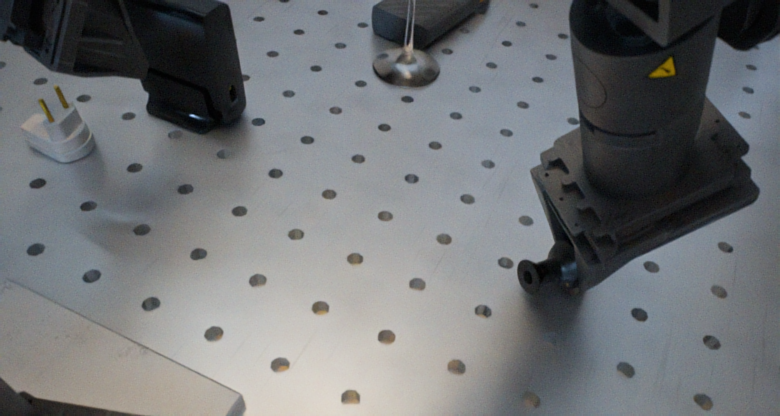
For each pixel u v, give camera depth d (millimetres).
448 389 344
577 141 322
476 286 396
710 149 290
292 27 590
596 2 219
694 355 373
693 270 420
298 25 593
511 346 367
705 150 291
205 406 313
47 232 397
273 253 401
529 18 638
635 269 416
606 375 359
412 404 337
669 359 369
